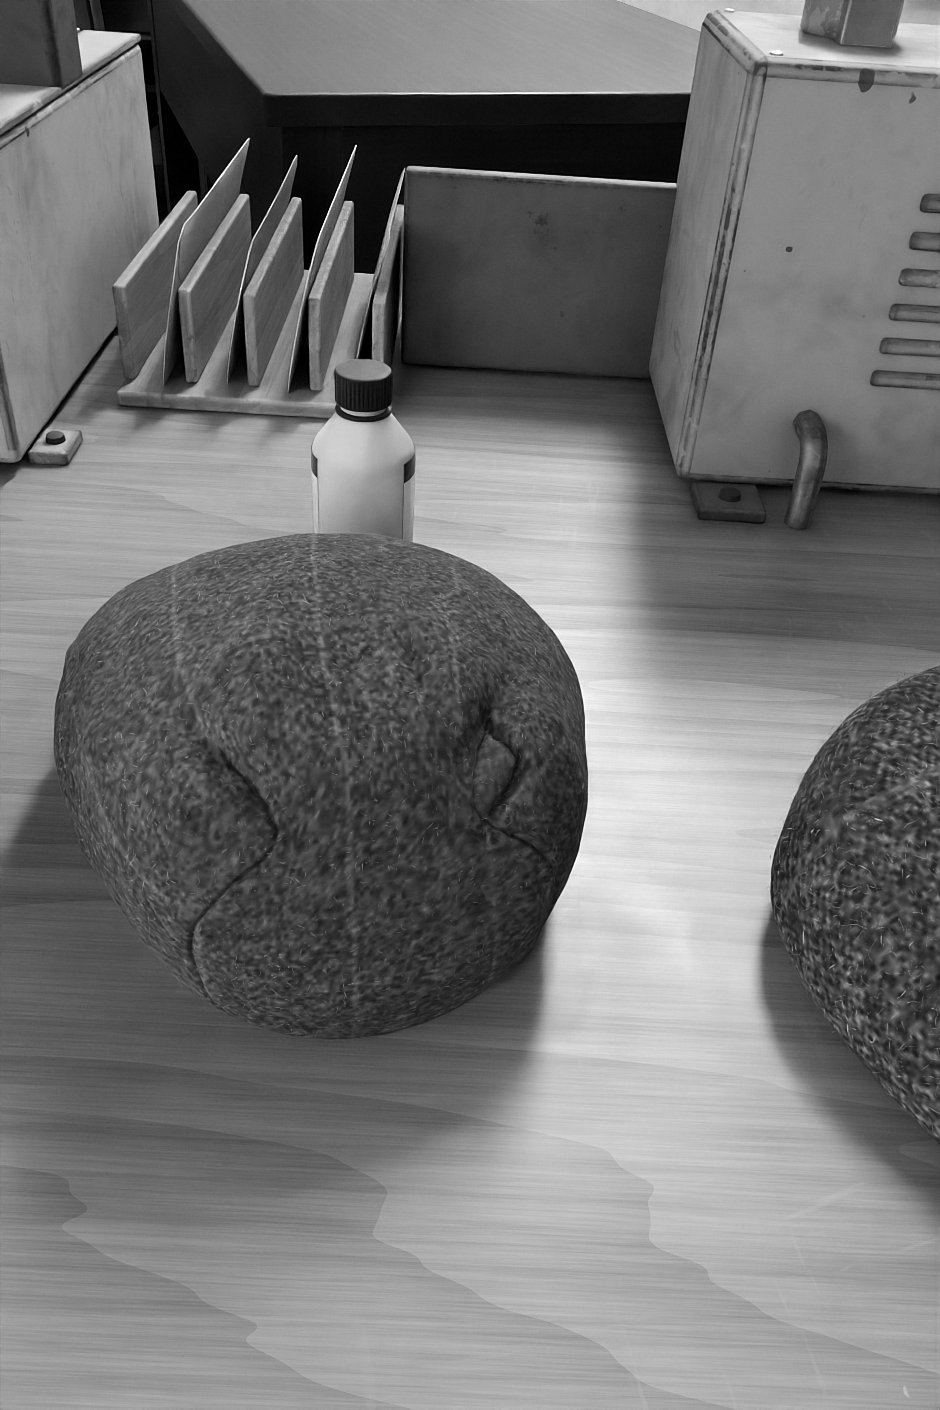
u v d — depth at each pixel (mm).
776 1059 384
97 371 793
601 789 485
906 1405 302
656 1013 396
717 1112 367
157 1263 320
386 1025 373
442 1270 323
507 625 396
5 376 638
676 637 578
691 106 713
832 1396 303
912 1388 306
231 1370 299
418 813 345
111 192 806
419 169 746
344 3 1507
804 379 657
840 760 406
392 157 1143
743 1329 315
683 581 621
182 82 1766
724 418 673
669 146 1226
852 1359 310
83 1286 314
